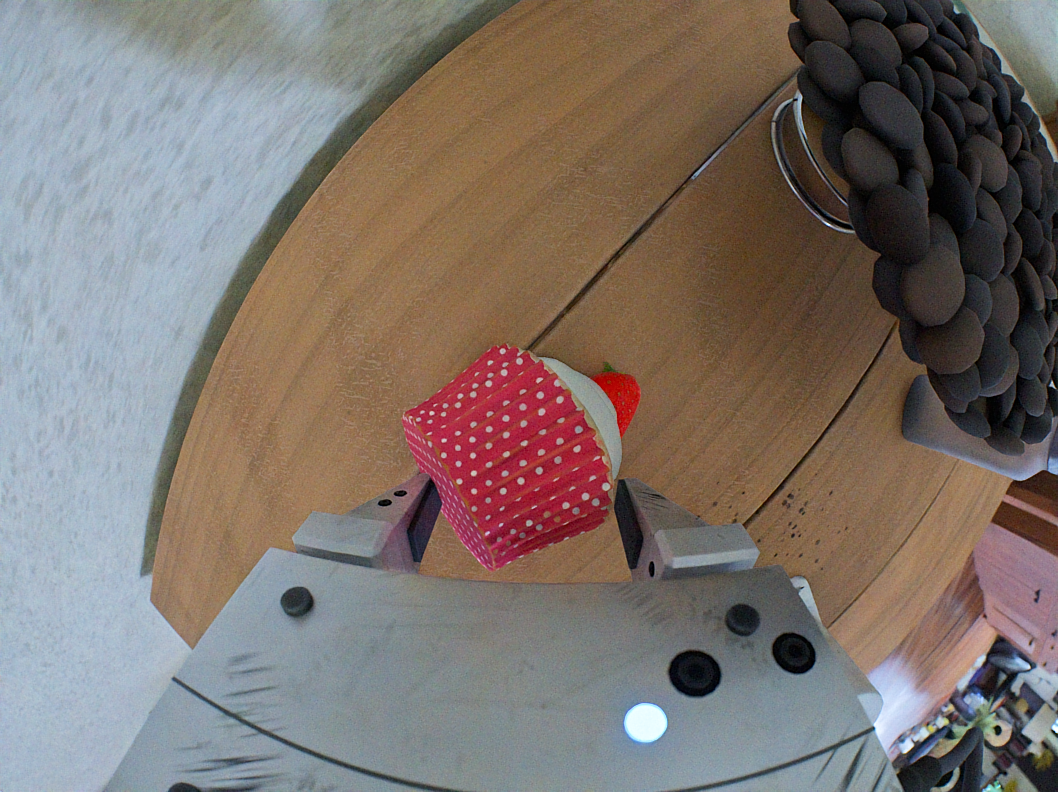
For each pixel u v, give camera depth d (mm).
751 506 151
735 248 134
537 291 143
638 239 138
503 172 136
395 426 156
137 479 161
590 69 125
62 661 98
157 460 175
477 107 132
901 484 143
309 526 72
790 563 154
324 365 154
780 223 130
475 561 164
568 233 139
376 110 149
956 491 139
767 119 121
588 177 134
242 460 166
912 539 147
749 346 140
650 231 136
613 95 127
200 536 181
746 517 152
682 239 136
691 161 129
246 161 110
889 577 152
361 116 145
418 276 145
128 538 172
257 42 68
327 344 153
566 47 123
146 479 171
